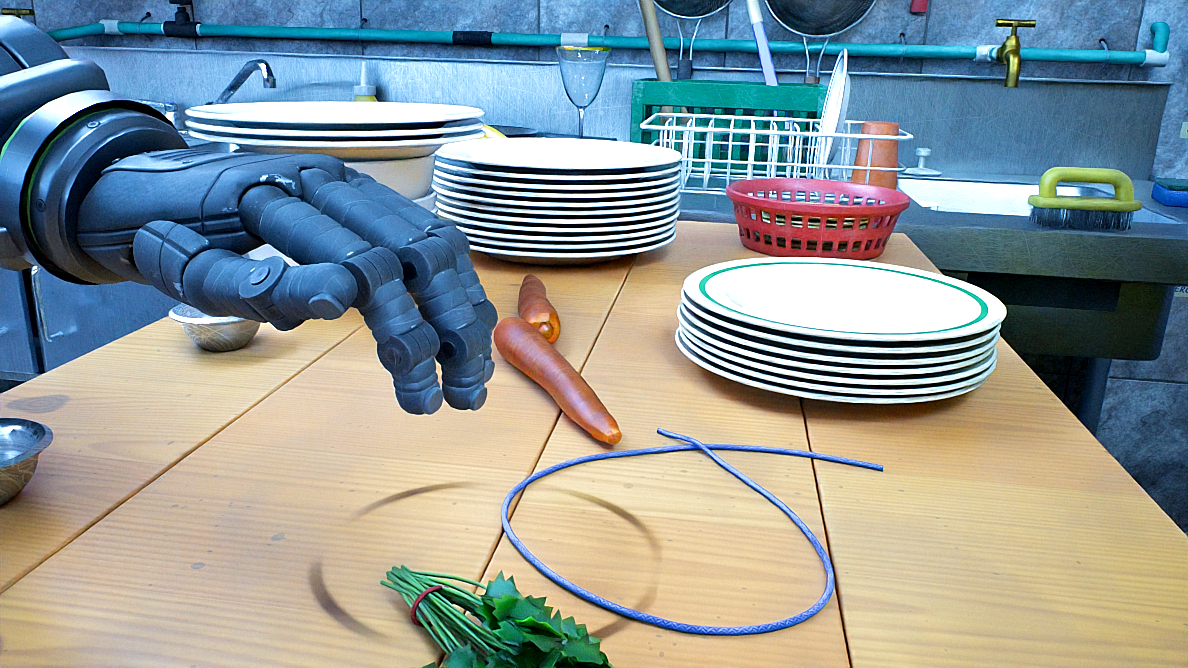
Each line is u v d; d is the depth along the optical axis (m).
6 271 1.351
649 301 0.747
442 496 0.416
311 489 0.418
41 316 1.323
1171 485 1.800
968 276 1.247
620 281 0.809
